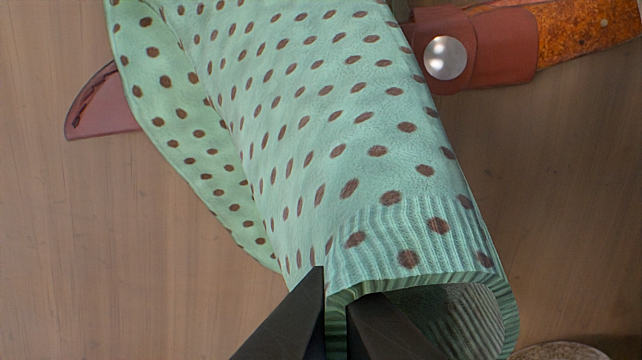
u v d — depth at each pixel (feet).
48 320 0.940
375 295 0.360
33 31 0.792
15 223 0.876
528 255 1.084
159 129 0.779
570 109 0.996
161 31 0.740
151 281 0.952
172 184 0.904
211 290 0.979
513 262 1.083
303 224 0.433
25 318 0.931
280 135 0.508
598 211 1.081
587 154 1.034
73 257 0.912
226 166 0.845
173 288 0.964
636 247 1.128
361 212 0.382
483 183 1.012
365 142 0.429
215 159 0.831
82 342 0.965
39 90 0.819
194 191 0.871
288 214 0.463
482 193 1.019
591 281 1.135
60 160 0.858
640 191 1.084
